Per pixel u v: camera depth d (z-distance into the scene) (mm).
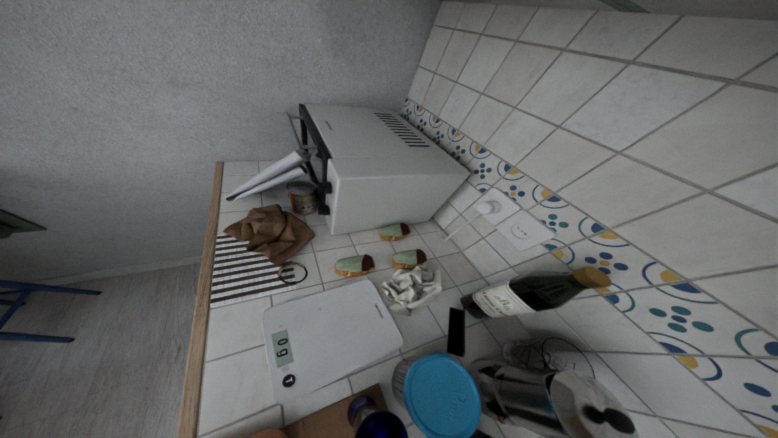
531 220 390
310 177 659
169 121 548
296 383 307
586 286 267
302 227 517
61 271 955
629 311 300
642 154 261
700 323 247
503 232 447
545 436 244
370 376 342
